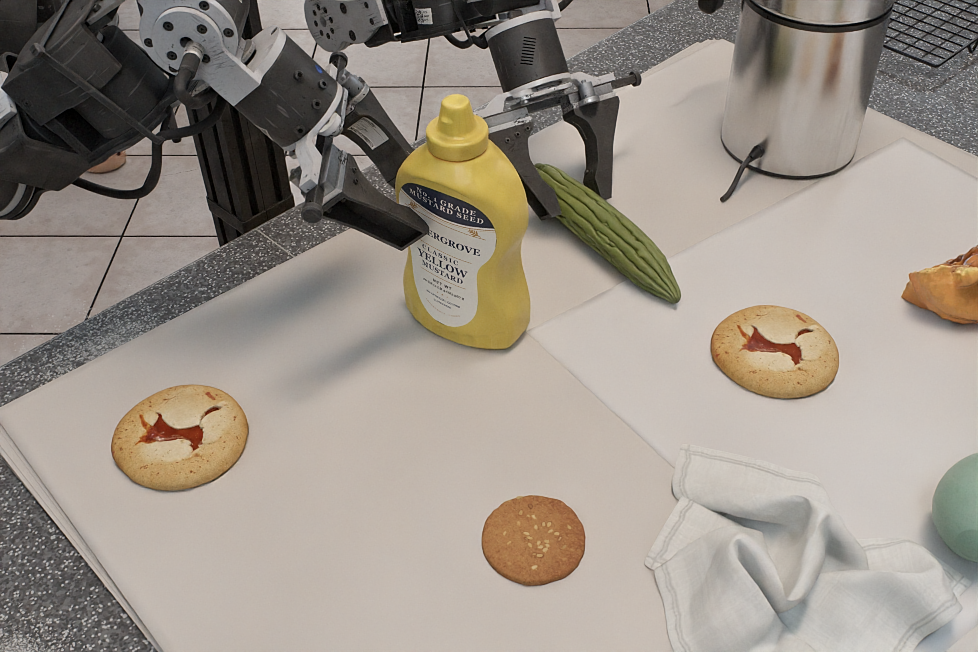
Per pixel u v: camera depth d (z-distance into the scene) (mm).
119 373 779
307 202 652
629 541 665
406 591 642
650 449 719
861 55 859
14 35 736
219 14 619
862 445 718
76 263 2254
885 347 785
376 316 817
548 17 855
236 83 645
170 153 2543
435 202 712
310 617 631
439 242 736
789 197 917
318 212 643
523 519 672
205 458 702
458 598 638
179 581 650
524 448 721
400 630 624
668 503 686
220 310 826
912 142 974
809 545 607
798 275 844
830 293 828
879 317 808
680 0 1196
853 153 946
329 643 618
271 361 785
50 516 695
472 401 753
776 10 844
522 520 671
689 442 722
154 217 2364
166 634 624
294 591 644
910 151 964
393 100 2697
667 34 1140
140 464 700
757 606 594
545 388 761
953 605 596
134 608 637
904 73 1075
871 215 897
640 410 744
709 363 776
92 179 2472
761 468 703
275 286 845
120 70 658
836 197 916
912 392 752
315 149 675
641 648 613
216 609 636
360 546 666
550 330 803
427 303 784
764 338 778
